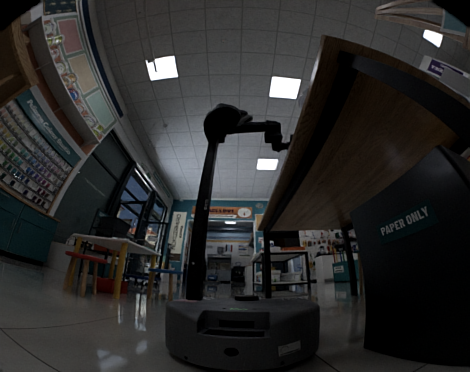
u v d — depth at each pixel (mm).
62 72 1203
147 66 2438
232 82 3003
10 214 992
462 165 143
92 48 1516
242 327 267
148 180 5473
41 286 518
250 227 11743
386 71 151
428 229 189
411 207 230
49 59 801
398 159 577
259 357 190
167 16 1334
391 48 1488
